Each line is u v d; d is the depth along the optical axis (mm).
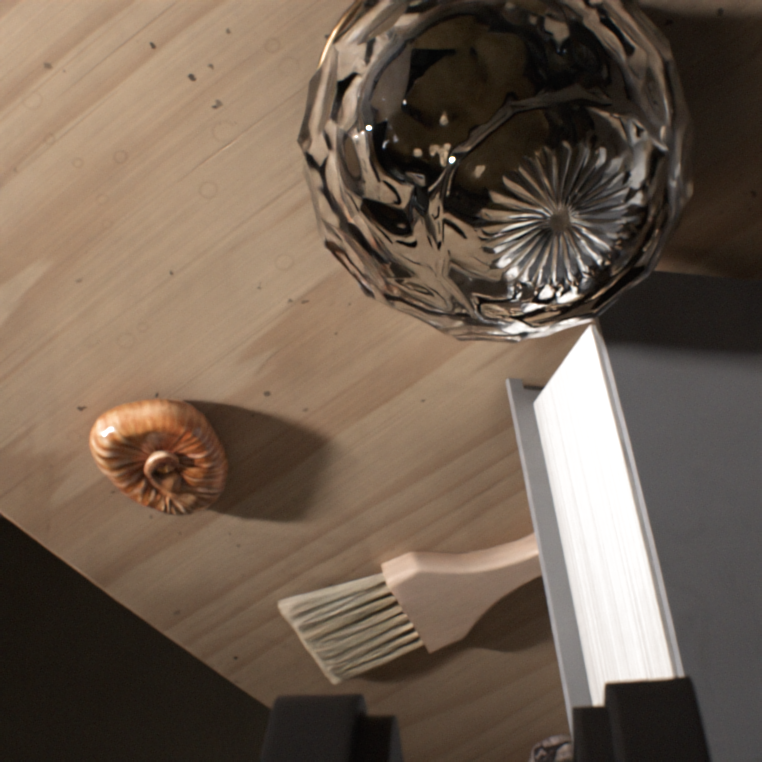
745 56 329
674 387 314
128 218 319
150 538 393
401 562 420
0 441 355
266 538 404
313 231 335
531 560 425
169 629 422
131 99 298
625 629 308
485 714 497
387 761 60
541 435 371
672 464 298
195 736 790
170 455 356
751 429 313
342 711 62
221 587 414
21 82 288
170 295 338
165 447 357
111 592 405
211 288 339
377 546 419
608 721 61
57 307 331
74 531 384
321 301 350
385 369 371
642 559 302
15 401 347
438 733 498
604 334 318
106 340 342
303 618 423
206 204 322
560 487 355
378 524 412
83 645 942
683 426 307
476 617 438
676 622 271
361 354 366
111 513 383
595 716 61
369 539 416
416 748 502
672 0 313
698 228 364
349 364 367
